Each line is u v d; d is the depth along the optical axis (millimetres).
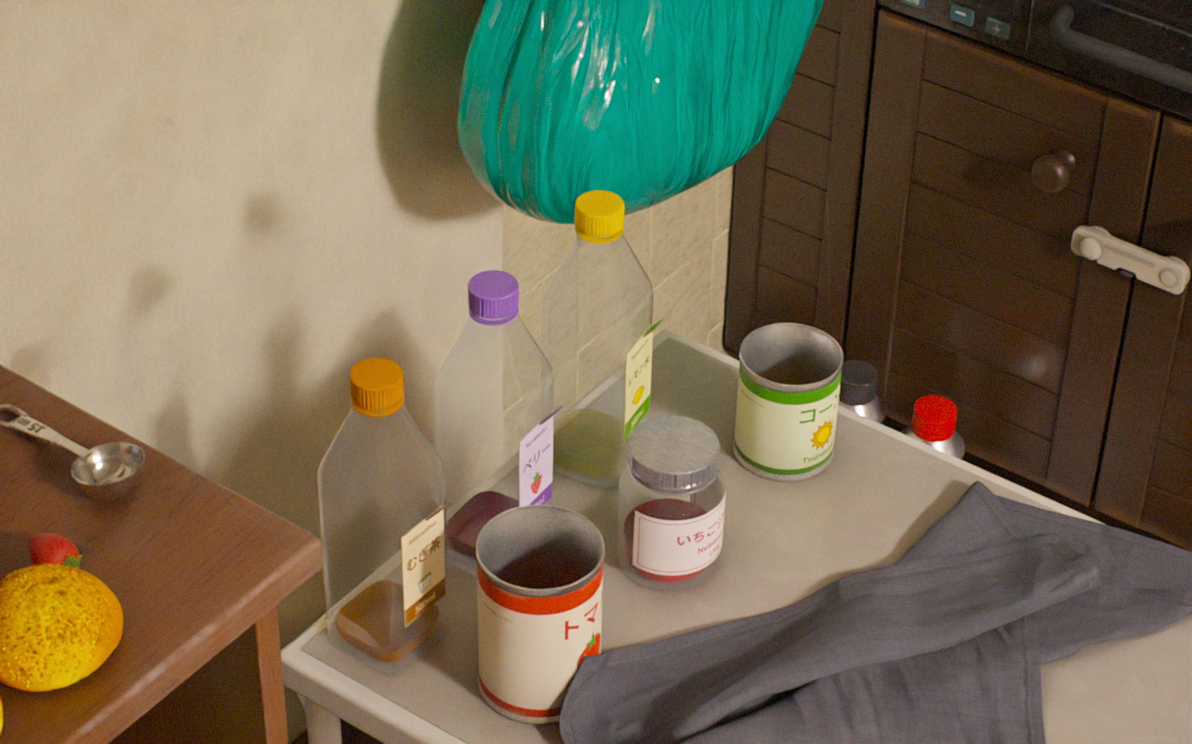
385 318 2095
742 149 2008
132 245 1776
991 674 1505
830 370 1670
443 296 2159
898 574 1582
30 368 1731
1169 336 2296
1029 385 2436
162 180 1777
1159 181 2217
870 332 2525
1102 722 1489
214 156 1817
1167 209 2227
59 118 1659
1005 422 2479
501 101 1847
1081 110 2236
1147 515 2424
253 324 1938
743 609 1565
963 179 2360
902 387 2541
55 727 1153
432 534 1473
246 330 1933
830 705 1480
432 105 2033
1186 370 2308
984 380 2469
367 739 2315
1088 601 1572
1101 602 1571
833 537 1622
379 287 2069
